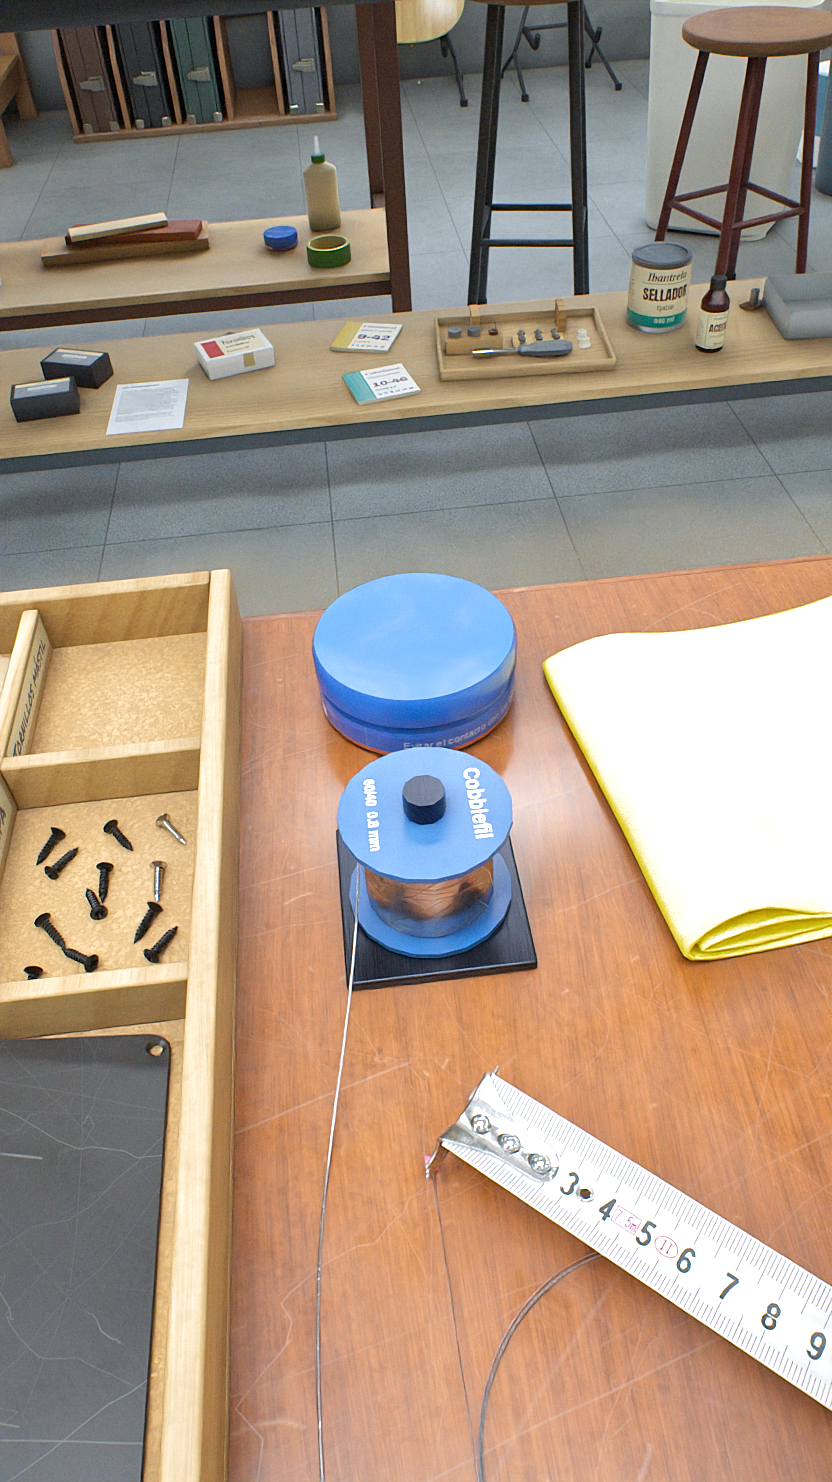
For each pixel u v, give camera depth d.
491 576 1.714
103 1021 0.290
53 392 1.760
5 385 1.878
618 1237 0.239
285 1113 0.279
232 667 0.378
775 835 0.322
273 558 1.783
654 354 1.833
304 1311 0.245
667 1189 0.243
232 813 0.337
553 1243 0.253
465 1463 0.222
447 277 2.596
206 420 1.747
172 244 2.285
